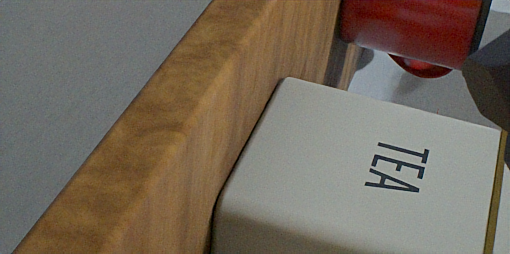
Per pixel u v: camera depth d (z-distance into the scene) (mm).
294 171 319
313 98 356
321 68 488
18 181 554
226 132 296
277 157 324
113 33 711
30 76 650
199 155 268
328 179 317
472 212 309
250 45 297
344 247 296
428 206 310
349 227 298
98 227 213
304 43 408
